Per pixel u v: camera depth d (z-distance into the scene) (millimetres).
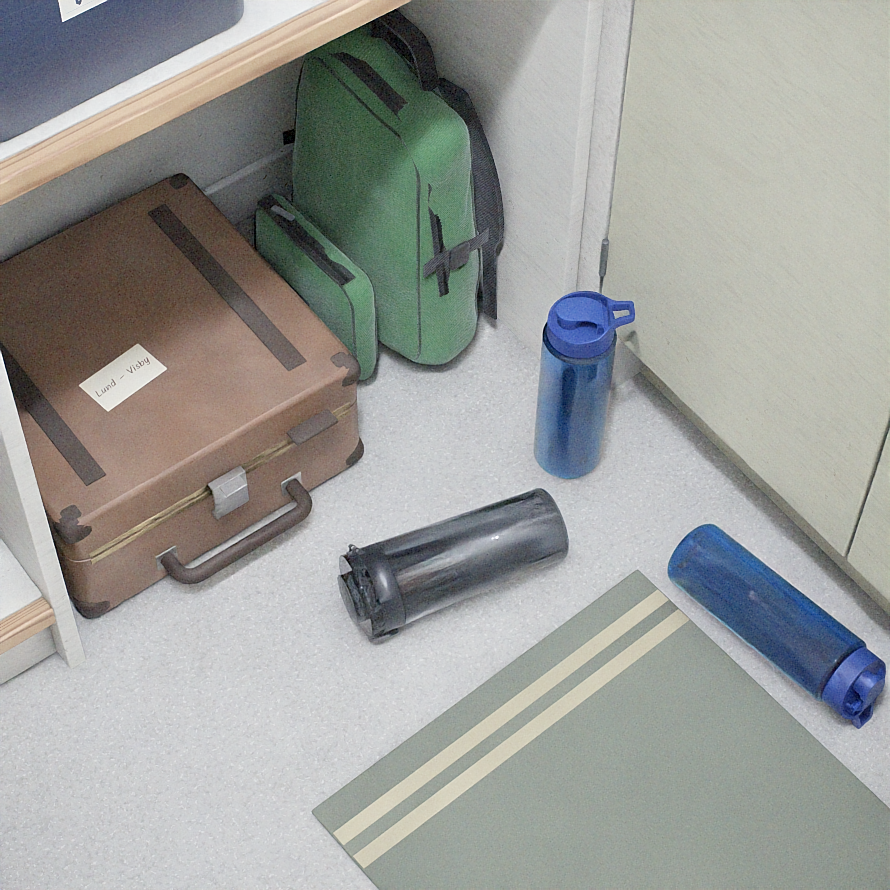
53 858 1819
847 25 1480
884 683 1866
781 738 1894
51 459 1877
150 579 1976
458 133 1893
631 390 2145
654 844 1829
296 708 1913
